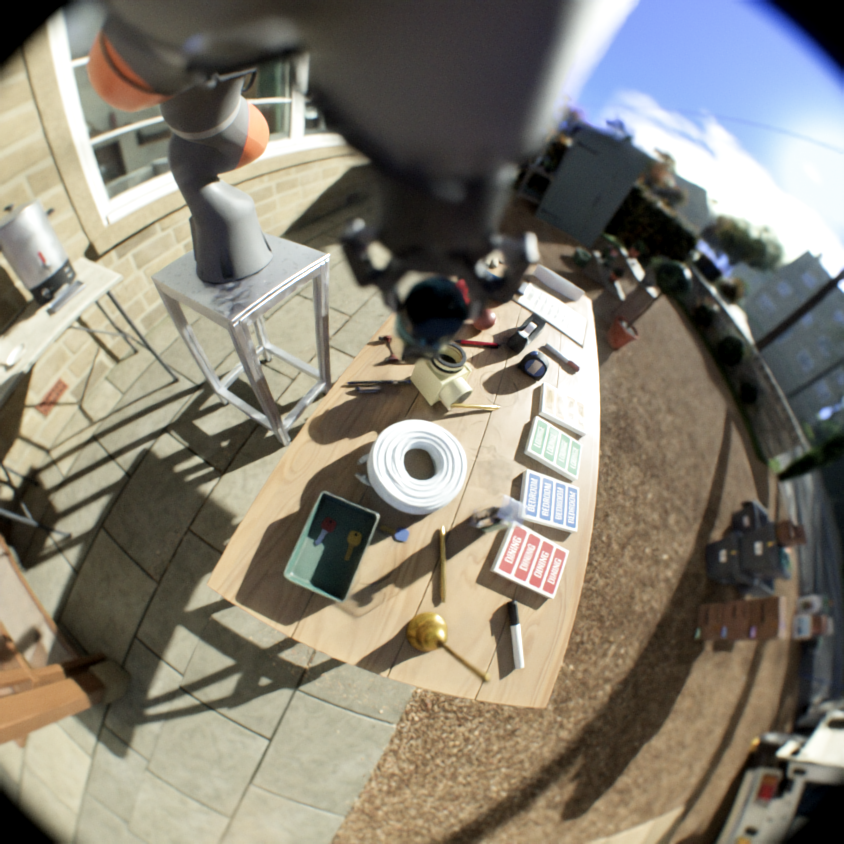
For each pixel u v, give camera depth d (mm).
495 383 665
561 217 3886
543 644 405
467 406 585
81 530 714
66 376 795
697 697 908
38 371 609
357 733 707
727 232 13463
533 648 398
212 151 312
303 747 619
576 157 2885
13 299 354
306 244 2012
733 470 2260
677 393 2497
